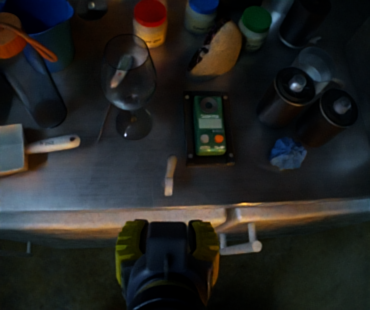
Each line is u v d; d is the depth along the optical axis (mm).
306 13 622
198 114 601
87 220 591
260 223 716
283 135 658
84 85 621
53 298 1253
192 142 598
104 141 591
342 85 645
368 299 1471
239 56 705
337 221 882
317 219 753
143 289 176
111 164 579
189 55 684
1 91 587
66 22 522
